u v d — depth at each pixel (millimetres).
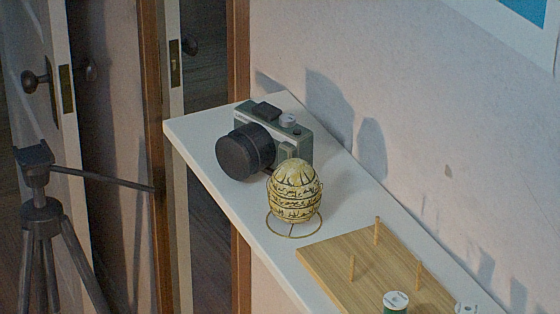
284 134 1413
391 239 1334
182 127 1559
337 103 1512
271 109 1439
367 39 1390
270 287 1927
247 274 1990
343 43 1452
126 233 2773
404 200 1406
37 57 2529
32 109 2854
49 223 1981
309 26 1532
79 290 2704
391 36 1334
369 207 1407
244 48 1737
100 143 2789
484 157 1214
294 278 1291
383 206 1408
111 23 2431
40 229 1981
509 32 1110
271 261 1318
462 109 1231
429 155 1321
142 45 2164
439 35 1236
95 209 3026
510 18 1103
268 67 1697
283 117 1424
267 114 1430
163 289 2509
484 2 1136
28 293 2031
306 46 1556
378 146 1434
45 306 2258
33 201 2006
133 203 2637
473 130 1221
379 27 1355
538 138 1115
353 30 1418
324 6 1475
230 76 1773
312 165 1444
